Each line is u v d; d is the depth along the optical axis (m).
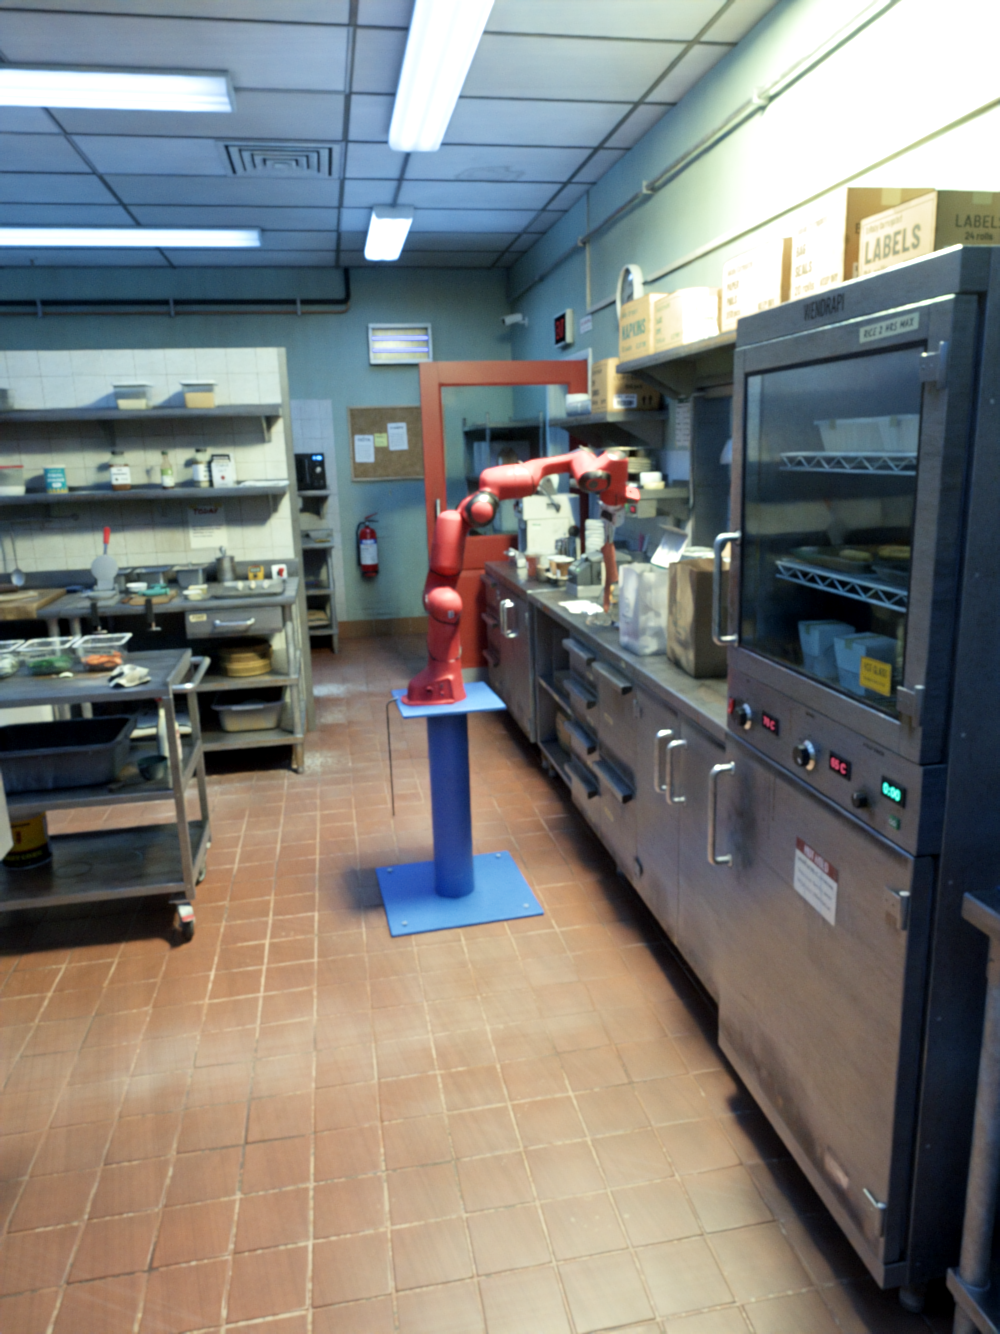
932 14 2.344
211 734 4.673
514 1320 1.709
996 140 2.160
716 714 2.303
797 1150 1.894
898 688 1.416
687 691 2.522
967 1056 1.529
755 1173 2.035
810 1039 1.796
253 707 4.625
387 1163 2.095
